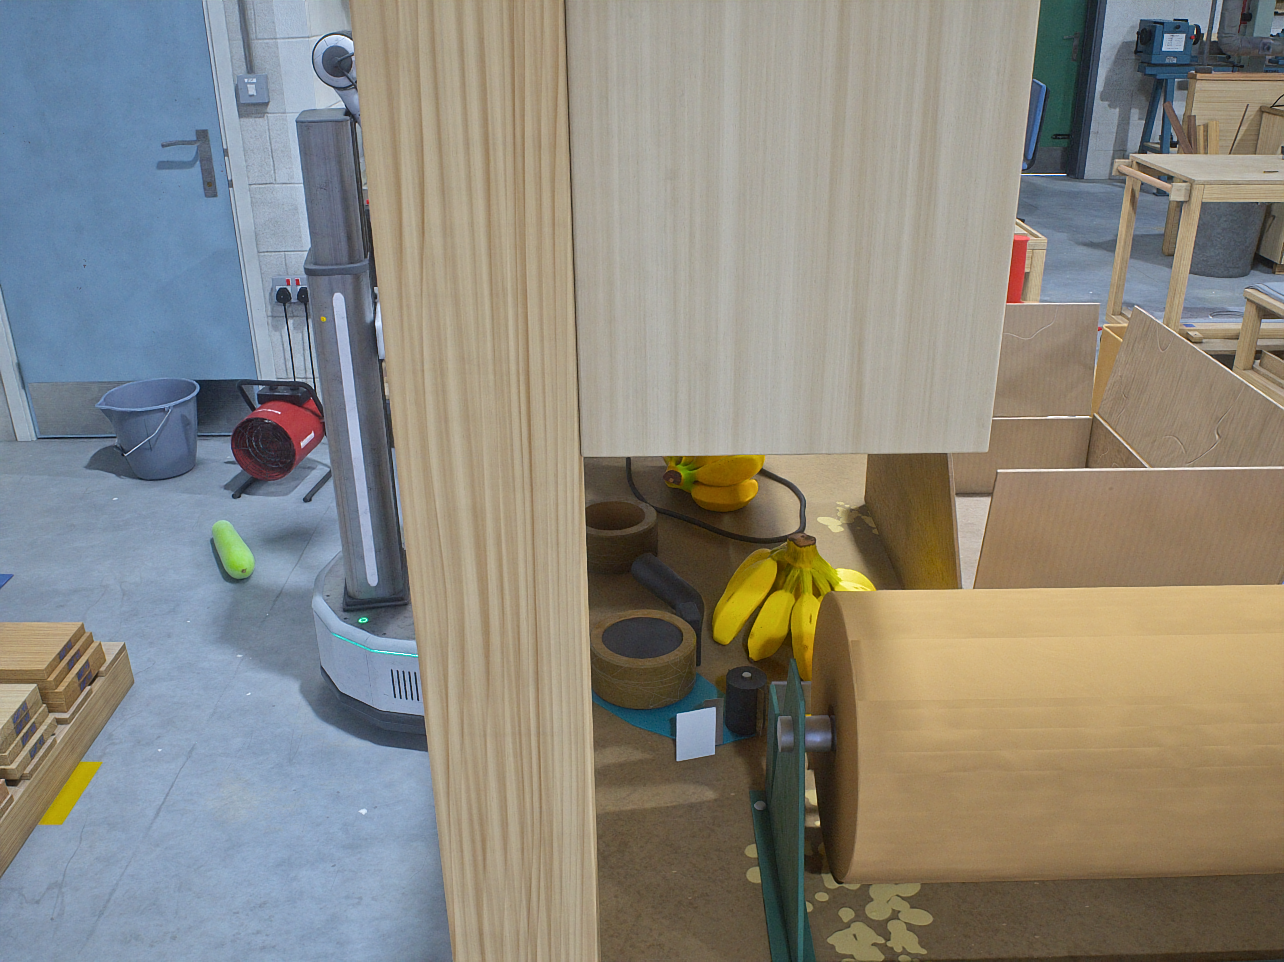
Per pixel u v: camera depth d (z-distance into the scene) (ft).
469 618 1.918
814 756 2.750
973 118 1.604
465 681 1.971
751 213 1.662
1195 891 2.693
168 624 9.550
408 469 1.805
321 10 12.031
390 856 7.007
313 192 6.943
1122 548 3.136
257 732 8.173
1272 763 2.175
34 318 12.811
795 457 5.139
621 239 1.679
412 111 1.579
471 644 1.940
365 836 7.173
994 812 2.195
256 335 12.845
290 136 11.974
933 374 1.764
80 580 10.265
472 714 2.000
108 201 12.263
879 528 4.423
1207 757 2.177
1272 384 13.072
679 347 1.747
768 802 2.972
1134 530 3.101
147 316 12.801
